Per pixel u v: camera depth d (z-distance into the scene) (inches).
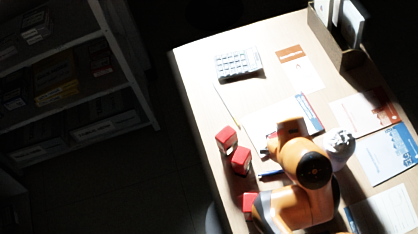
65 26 59.52
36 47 58.31
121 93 79.41
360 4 95.12
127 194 78.03
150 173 79.73
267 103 49.01
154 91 90.72
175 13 103.76
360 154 43.02
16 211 76.05
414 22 89.19
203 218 72.79
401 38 87.08
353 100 46.94
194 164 79.16
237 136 44.45
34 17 57.21
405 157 41.58
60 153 81.10
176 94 89.17
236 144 46.32
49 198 80.36
